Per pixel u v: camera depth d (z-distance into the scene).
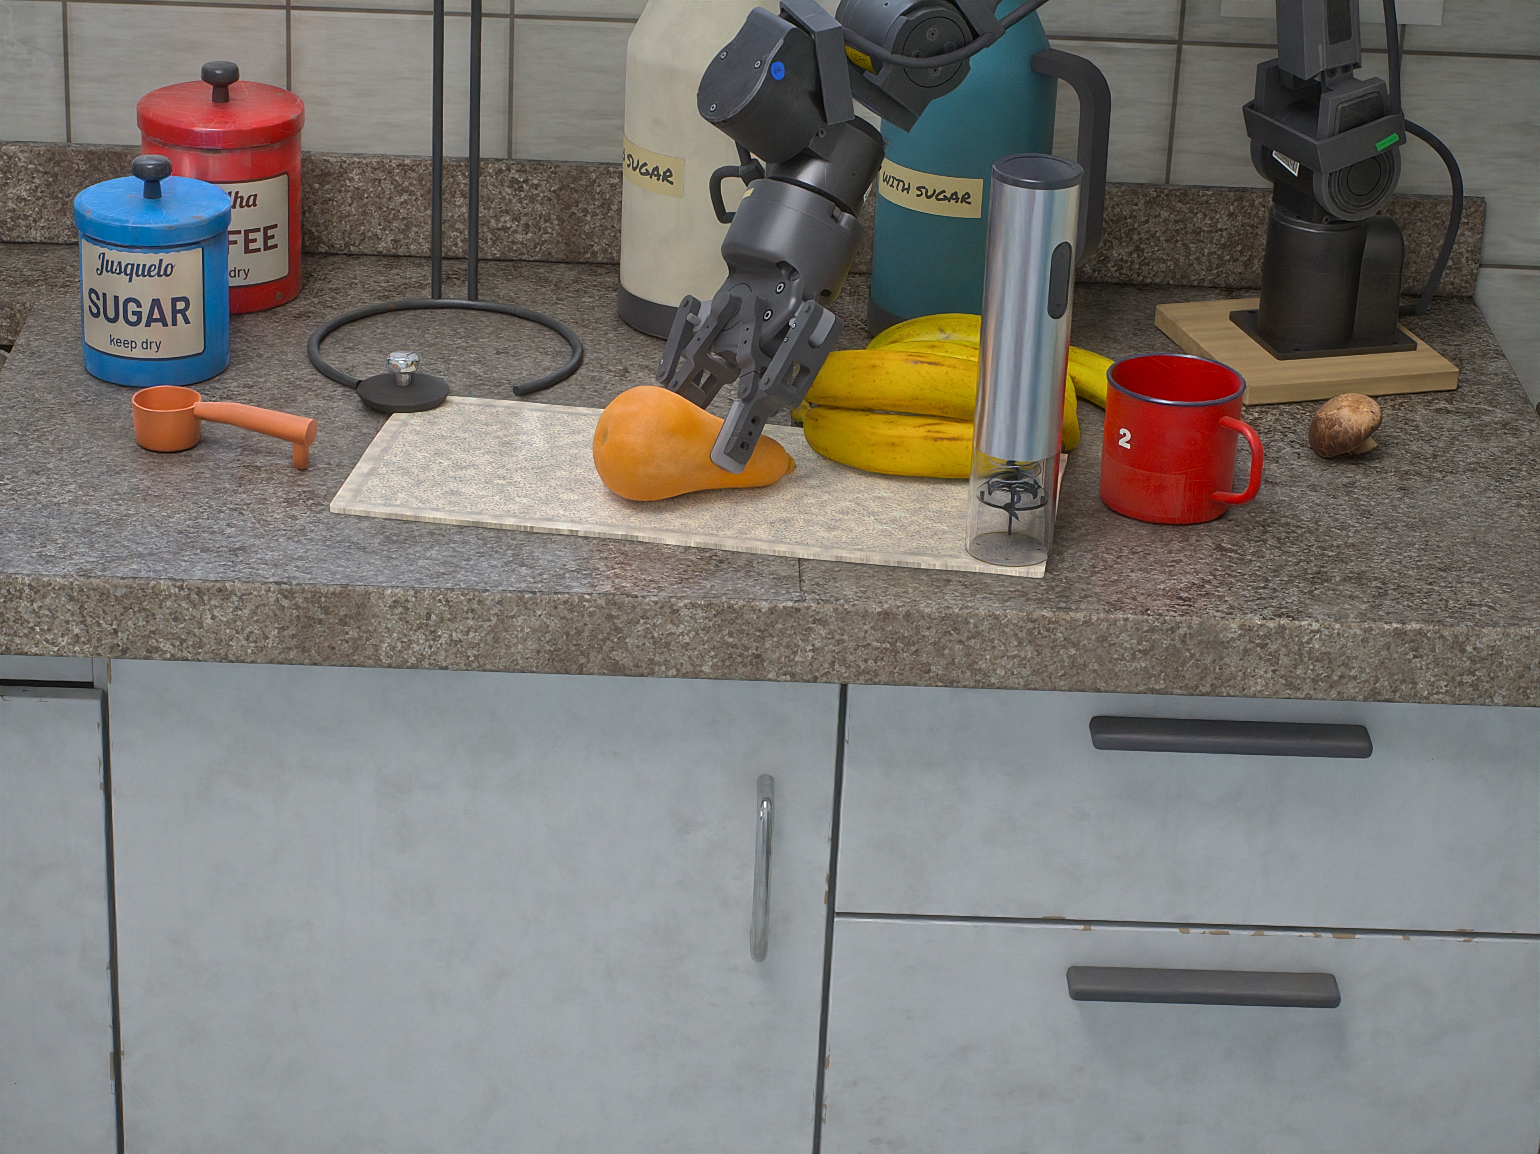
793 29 2.085
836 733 2.075
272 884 2.111
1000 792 2.092
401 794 2.088
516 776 2.084
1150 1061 2.168
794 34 2.087
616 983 2.141
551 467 2.153
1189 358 2.159
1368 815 2.101
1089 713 2.071
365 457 2.154
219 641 2.007
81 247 2.236
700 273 2.337
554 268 2.483
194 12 2.429
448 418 2.215
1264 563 2.079
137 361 2.241
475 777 2.084
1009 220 1.968
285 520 2.074
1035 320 1.987
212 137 2.318
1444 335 2.440
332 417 2.219
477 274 2.394
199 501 2.093
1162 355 2.160
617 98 2.457
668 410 2.076
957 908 2.123
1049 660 2.017
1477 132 2.474
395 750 2.076
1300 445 2.247
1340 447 2.212
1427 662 2.020
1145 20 2.439
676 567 2.038
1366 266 2.348
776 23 2.096
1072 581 2.044
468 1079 2.167
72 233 2.480
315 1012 2.147
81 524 2.056
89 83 2.449
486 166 2.464
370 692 2.061
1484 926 2.132
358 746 2.075
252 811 2.091
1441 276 2.504
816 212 2.112
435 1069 2.164
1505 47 2.449
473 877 2.111
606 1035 2.156
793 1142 2.188
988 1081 2.172
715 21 2.282
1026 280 1.977
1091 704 2.069
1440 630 2.013
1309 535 2.119
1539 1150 2.346
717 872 2.111
